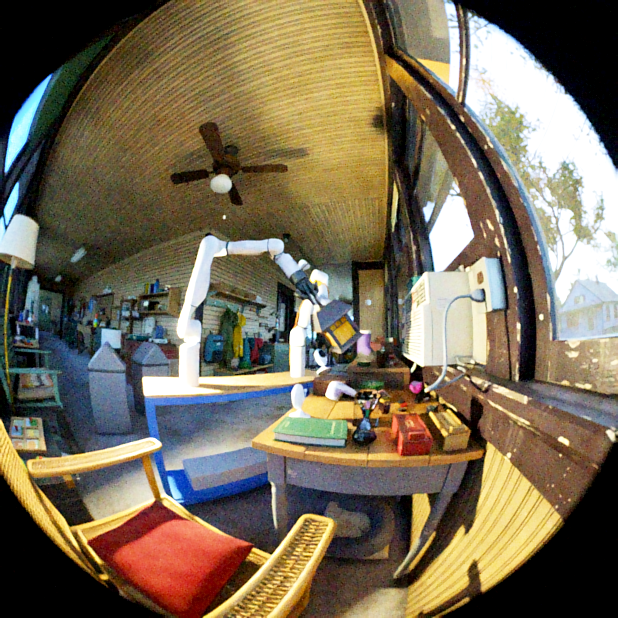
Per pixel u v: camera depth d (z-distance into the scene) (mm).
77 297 5703
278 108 1100
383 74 660
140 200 2009
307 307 1422
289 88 916
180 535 220
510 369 266
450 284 588
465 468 304
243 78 794
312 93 960
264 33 437
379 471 387
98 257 3579
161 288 3190
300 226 3030
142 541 147
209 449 1411
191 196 2149
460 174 403
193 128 1179
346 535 529
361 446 436
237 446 1546
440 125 397
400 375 1081
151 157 1374
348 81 823
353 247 3724
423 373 944
